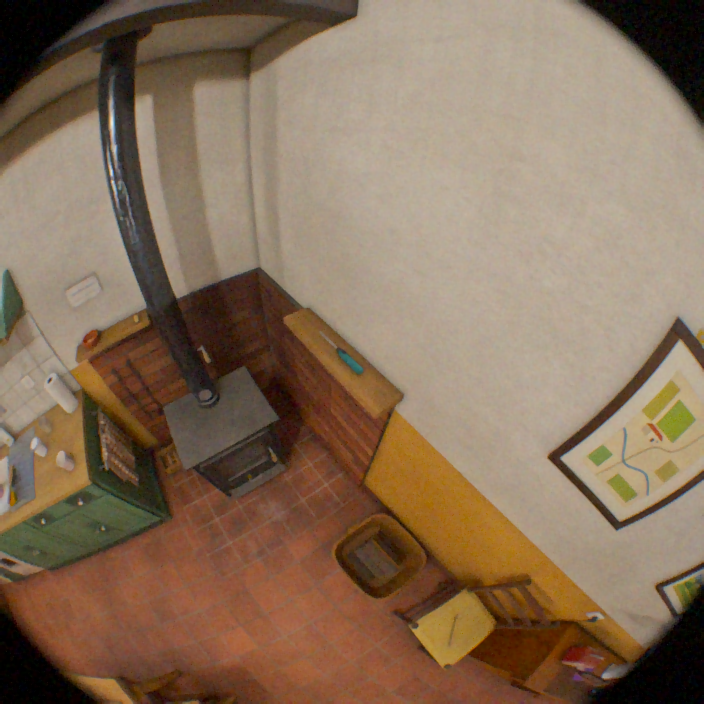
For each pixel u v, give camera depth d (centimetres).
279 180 90.9
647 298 21.6
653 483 22.9
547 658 30.2
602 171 19.3
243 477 147.4
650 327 22.4
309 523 152.6
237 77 66.1
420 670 76.1
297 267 110.9
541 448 50.4
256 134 87.3
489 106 27.4
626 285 24.5
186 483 159.8
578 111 15.9
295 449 189.6
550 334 40.7
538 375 46.0
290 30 39.5
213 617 96.2
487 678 58.5
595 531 38.1
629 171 15.1
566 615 46.4
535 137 25.2
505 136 29.2
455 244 49.9
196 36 30.9
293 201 90.3
